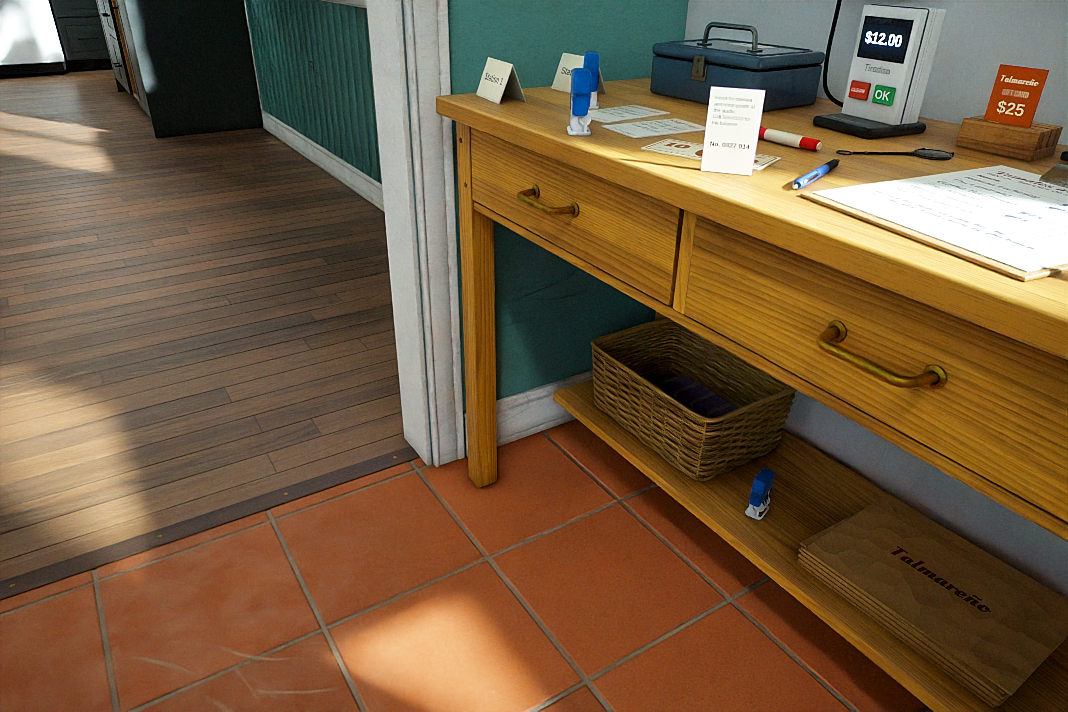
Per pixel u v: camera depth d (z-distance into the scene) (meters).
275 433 1.656
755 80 1.040
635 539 1.375
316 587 1.259
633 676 1.114
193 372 1.887
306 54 3.429
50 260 2.542
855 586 1.020
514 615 1.213
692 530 1.399
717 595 1.258
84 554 1.313
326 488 1.488
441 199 1.294
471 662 1.131
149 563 1.303
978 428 0.569
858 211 0.651
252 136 4.255
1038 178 0.758
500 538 1.372
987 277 0.531
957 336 0.564
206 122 4.287
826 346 0.626
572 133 0.918
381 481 1.516
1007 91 0.853
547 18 1.270
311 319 2.167
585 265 0.976
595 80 1.058
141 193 3.246
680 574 1.299
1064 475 0.523
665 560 1.329
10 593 1.230
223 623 1.188
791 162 0.819
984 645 0.930
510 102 1.115
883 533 1.111
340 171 3.429
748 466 1.315
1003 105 0.861
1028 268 0.533
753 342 0.748
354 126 3.127
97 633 1.166
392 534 1.377
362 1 2.707
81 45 6.270
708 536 1.385
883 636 0.988
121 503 1.439
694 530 1.399
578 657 1.143
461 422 1.540
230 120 4.352
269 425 1.684
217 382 1.846
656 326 1.517
